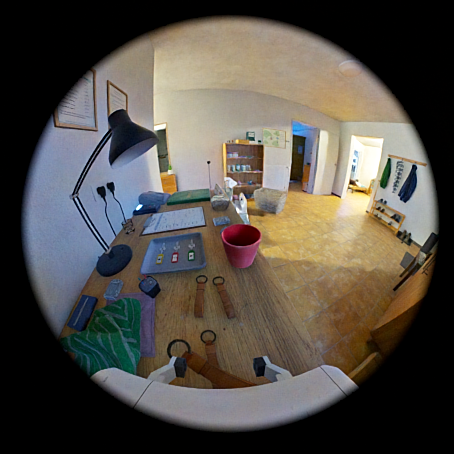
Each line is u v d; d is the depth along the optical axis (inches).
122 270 12.98
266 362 3.19
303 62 28.03
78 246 10.39
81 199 11.47
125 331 6.25
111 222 19.36
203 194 34.36
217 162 101.60
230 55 30.83
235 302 10.66
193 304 10.39
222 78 53.41
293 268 48.71
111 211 19.56
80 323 5.21
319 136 100.46
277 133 96.51
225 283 12.57
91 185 13.30
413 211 42.23
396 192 56.56
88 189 12.90
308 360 5.18
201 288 11.43
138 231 21.14
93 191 13.89
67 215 8.81
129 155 10.55
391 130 42.83
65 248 8.04
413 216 42.57
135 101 22.04
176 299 10.70
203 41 20.56
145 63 18.49
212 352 6.34
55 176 6.40
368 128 64.41
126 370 3.40
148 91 27.85
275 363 5.58
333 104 61.45
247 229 15.33
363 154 154.54
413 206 41.80
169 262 14.82
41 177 4.51
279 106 82.72
